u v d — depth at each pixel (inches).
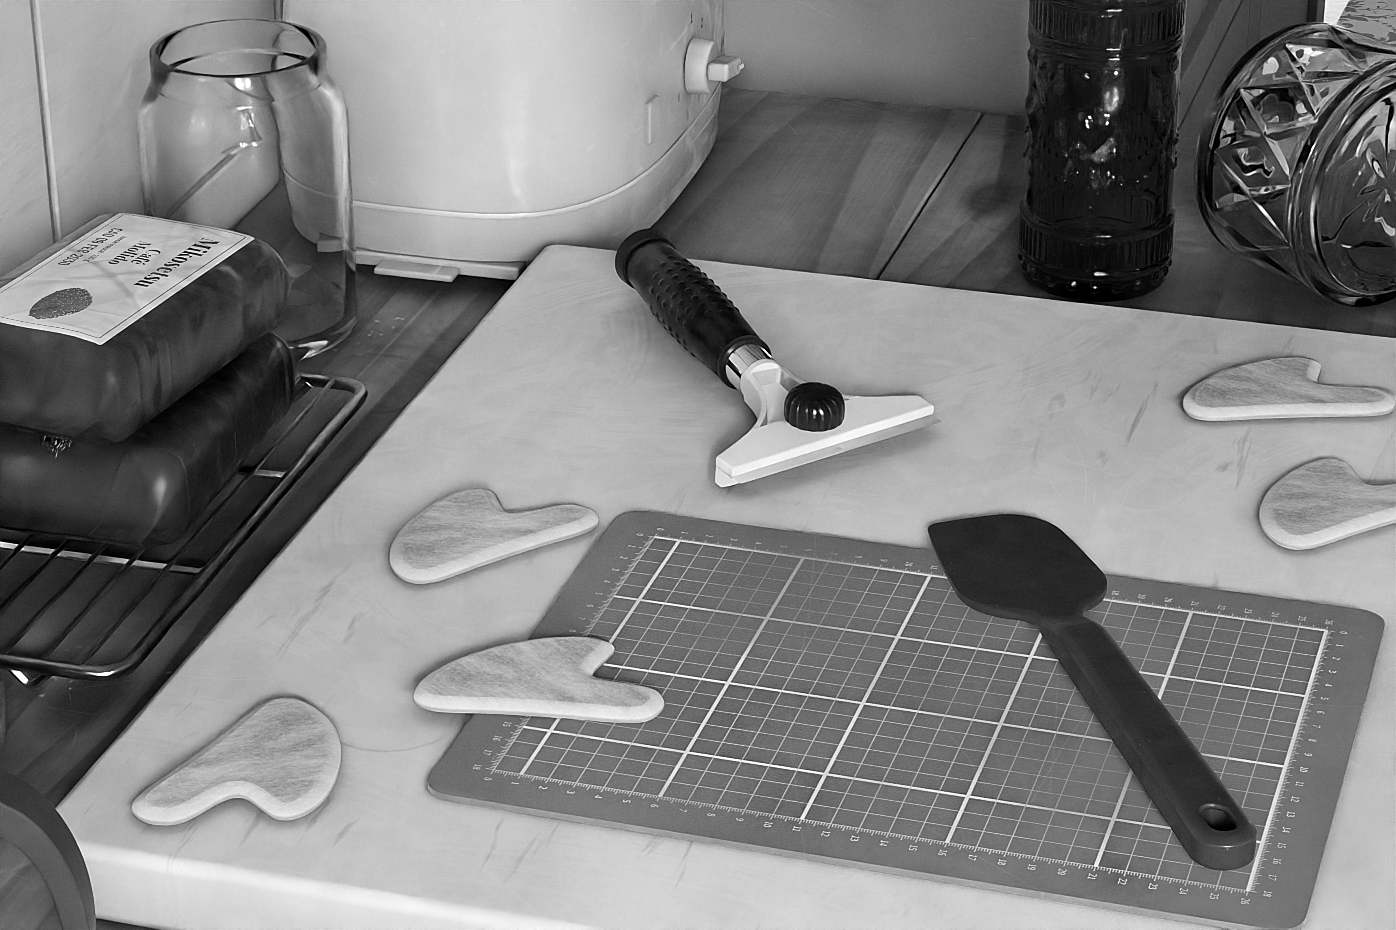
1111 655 48.21
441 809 45.91
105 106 61.57
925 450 55.51
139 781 46.60
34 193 59.32
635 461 55.23
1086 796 45.88
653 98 65.06
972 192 68.58
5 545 54.26
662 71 65.45
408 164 63.49
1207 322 59.95
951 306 60.64
